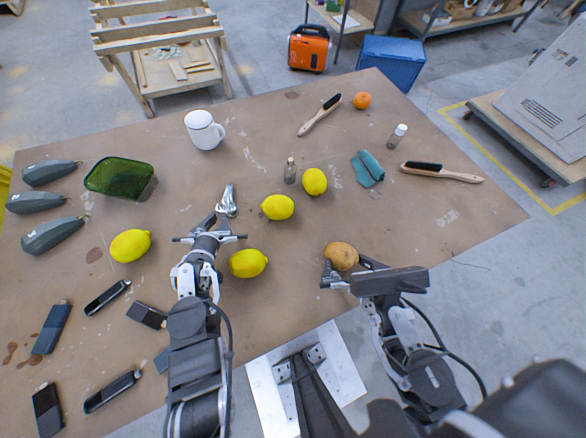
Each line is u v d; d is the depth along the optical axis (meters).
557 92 1.530
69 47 2.387
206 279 0.406
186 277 0.364
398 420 0.168
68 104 1.963
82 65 2.243
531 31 2.983
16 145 1.721
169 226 0.596
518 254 1.448
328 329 0.783
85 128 1.834
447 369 0.282
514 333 1.225
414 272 0.320
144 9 1.651
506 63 2.570
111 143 0.727
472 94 2.260
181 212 0.617
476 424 0.138
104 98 2.019
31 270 0.529
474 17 2.622
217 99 2.072
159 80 1.887
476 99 1.939
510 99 1.785
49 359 0.449
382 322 0.322
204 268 0.383
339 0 2.511
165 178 0.669
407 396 0.319
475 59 2.586
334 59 2.394
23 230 0.575
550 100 1.574
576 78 1.433
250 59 2.409
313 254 0.574
